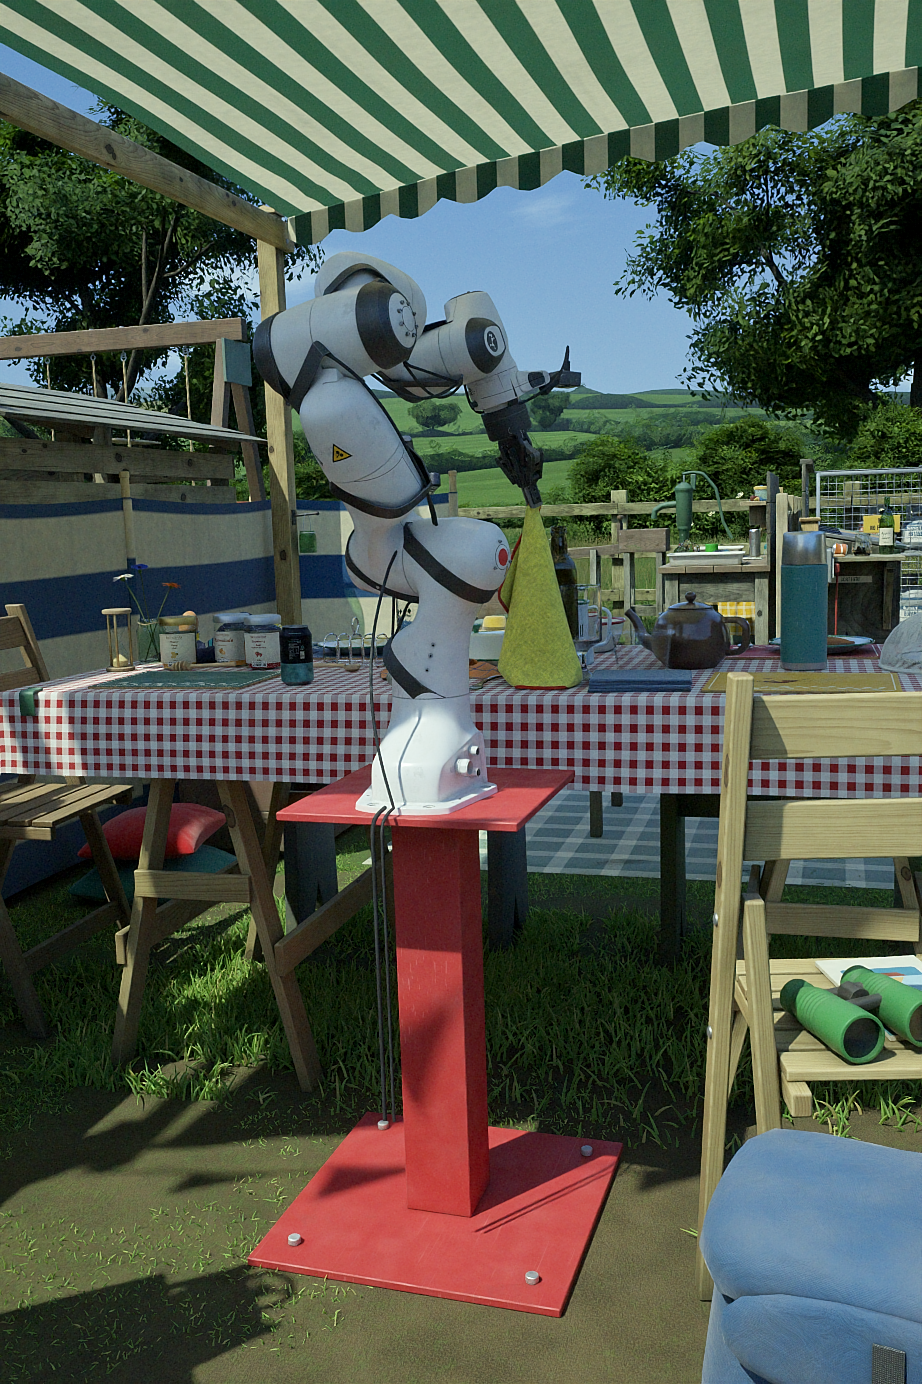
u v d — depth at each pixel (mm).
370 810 1681
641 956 2899
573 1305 1646
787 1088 1311
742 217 21222
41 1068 2381
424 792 1676
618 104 3689
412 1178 1856
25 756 2265
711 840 3905
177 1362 1560
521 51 3142
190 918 2587
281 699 2120
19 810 2649
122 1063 2399
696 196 25365
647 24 3049
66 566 3643
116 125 25957
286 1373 1533
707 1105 1522
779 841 1361
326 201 4468
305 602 5012
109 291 28001
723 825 1352
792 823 1351
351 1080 2305
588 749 1978
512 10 2885
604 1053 2406
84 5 2694
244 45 2957
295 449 31595
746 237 23164
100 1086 2336
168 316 28539
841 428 27389
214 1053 2456
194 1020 2495
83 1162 2059
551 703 1992
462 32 2977
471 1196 1837
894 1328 868
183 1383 1521
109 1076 2362
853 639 2488
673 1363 1528
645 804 4411
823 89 3749
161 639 2516
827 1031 1333
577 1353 1552
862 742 1309
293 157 3895
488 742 2023
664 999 2623
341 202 4500
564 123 3806
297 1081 2330
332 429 1552
